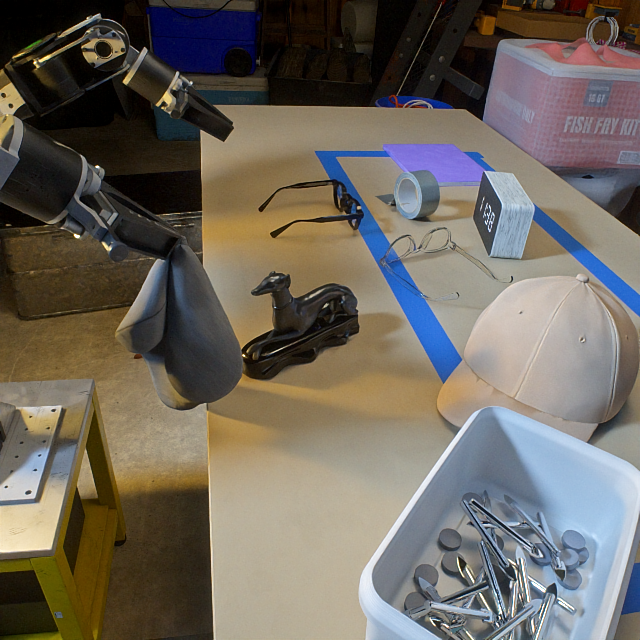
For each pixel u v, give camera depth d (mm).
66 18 3495
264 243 886
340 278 812
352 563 450
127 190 2115
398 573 421
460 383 618
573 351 563
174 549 1321
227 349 527
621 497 452
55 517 825
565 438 465
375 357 669
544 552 458
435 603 379
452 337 711
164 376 619
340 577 440
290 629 404
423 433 572
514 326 595
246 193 1042
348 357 666
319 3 4371
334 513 488
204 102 840
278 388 614
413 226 970
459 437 455
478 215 974
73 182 398
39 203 392
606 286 841
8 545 782
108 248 374
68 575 853
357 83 3094
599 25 2250
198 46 3423
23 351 1872
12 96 722
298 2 4344
